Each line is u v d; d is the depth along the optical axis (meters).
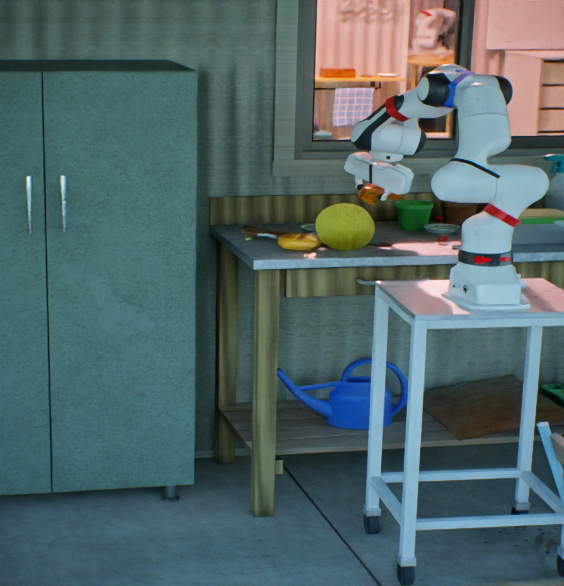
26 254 4.029
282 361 4.737
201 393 4.715
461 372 4.877
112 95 3.945
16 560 3.956
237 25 4.381
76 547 4.047
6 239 4.006
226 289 4.544
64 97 3.922
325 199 4.561
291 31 4.413
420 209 4.448
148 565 3.935
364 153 4.410
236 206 4.513
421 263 4.115
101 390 4.189
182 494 4.449
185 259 4.121
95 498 4.407
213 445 4.778
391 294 3.814
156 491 4.470
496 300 3.682
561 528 4.224
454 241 4.317
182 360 4.209
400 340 4.792
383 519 4.274
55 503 4.364
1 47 4.266
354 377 4.498
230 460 4.719
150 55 4.357
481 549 4.069
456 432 4.393
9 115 3.908
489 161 4.656
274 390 4.166
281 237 4.190
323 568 3.930
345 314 4.723
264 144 4.505
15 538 4.103
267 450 4.217
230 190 4.535
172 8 4.338
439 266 4.150
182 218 4.084
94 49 4.320
